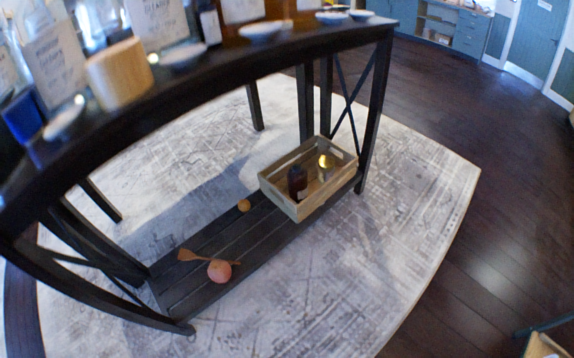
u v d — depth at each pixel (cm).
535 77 222.6
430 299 71.1
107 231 100.5
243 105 177.9
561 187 94.3
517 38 215.2
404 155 126.4
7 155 14.4
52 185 18.8
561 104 193.2
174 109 28.2
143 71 23.2
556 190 93.6
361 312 71.9
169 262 72.4
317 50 40.6
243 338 67.8
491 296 64.9
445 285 73.6
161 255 91.6
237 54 29.8
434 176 113.5
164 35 27.5
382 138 138.1
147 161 139.5
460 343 55.9
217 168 128.8
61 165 18.1
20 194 14.2
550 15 137.8
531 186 100.1
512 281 66.1
